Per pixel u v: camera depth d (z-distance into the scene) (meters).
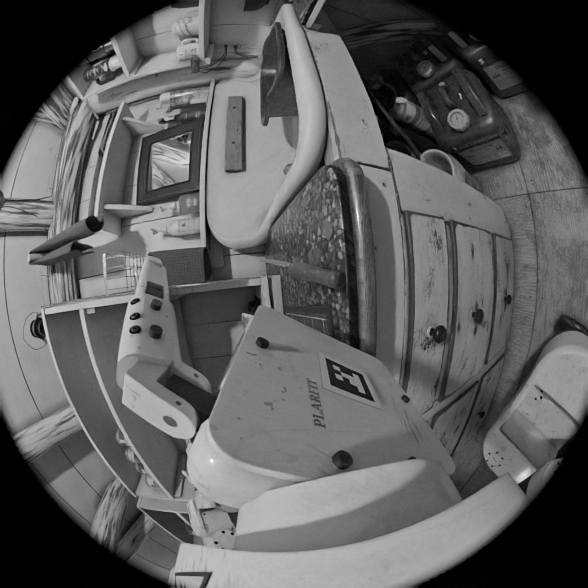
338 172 0.227
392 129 0.529
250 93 0.616
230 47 0.406
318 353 0.079
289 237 0.456
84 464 0.413
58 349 0.367
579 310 0.196
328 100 0.243
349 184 0.226
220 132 0.631
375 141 0.273
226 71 0.526
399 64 0.387
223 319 0.813
